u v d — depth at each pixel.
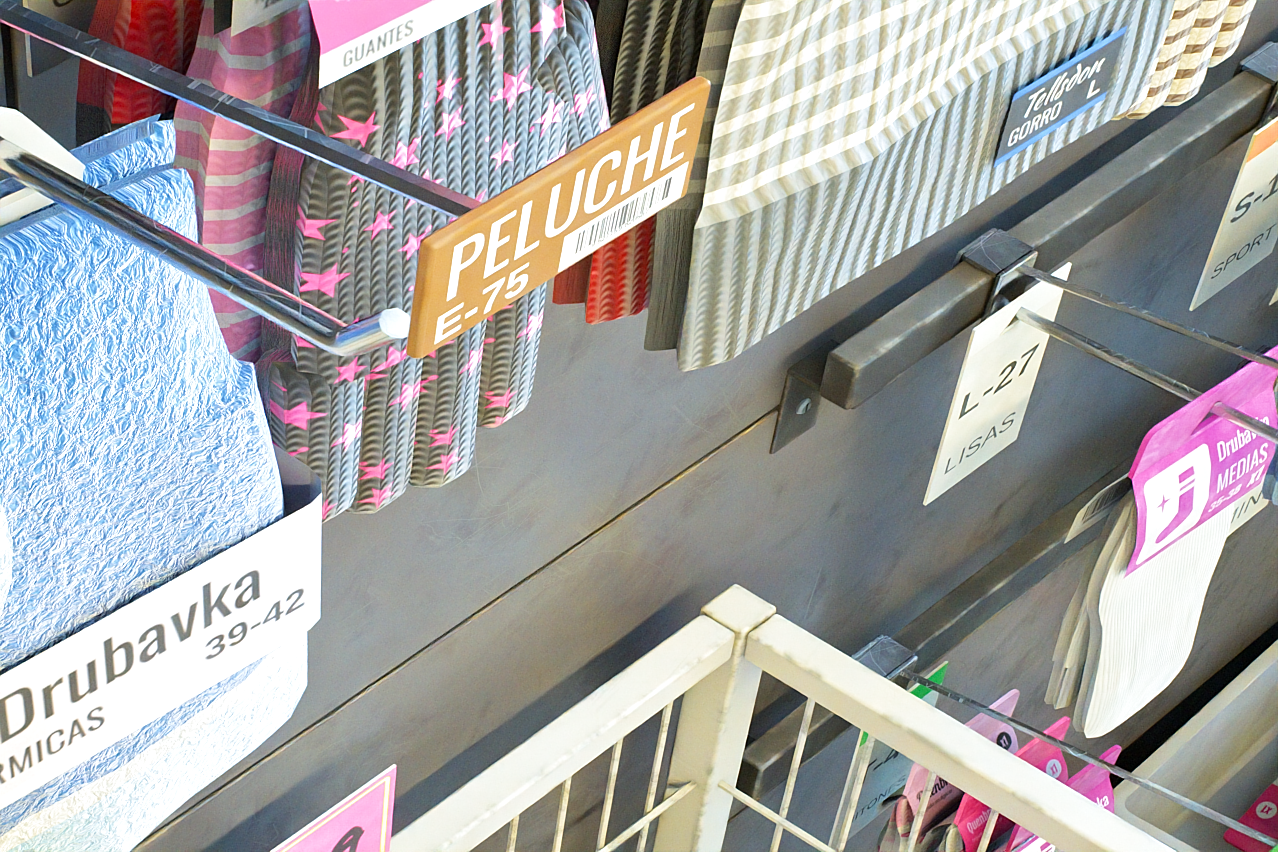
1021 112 0.954
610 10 0.849
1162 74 1.240
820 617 1.576
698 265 0.885
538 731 1.331
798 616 1.552
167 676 0.697
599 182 0.491
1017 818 1.336
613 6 0.848
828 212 0.904
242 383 0.655
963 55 0.919
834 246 0.924
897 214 0.943
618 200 0.500
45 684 0.661
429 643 1.268
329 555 1.152
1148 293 1.630
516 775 1.313
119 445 0.631
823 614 1.577
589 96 0.769
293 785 1.252
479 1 0.701
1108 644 1.422
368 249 0.740
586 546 1.314
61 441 0.618
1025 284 1.382
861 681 1.362
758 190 0.880
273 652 0.735
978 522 1.662
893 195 0.931
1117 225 1.534
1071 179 1.453
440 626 1.259
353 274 0.742
